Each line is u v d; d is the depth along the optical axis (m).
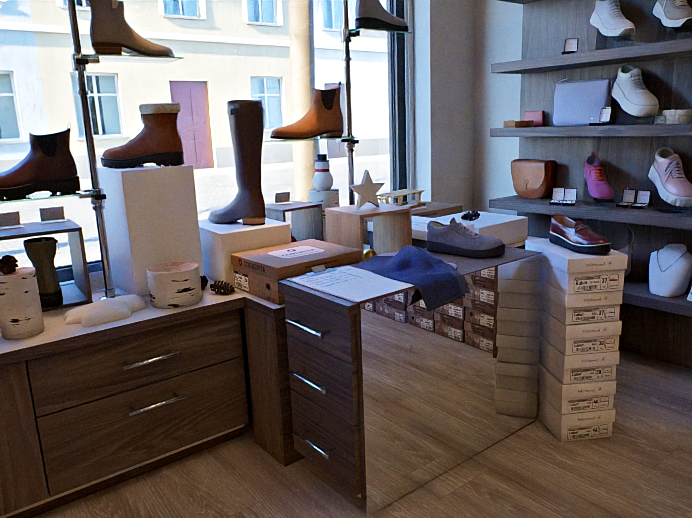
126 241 1.803
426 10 2.727
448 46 2.823
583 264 1.718
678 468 1.693
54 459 1.528
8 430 1.447
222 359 1.797
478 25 2.902
